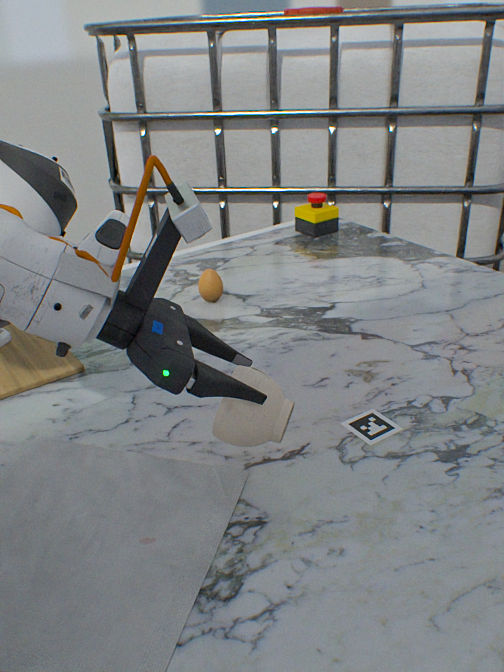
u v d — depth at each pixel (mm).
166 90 1710
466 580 522
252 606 508
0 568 553
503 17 1491
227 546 566
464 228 1751
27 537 584
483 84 1569
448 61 1585
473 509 594
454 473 640
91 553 564
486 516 585
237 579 533
